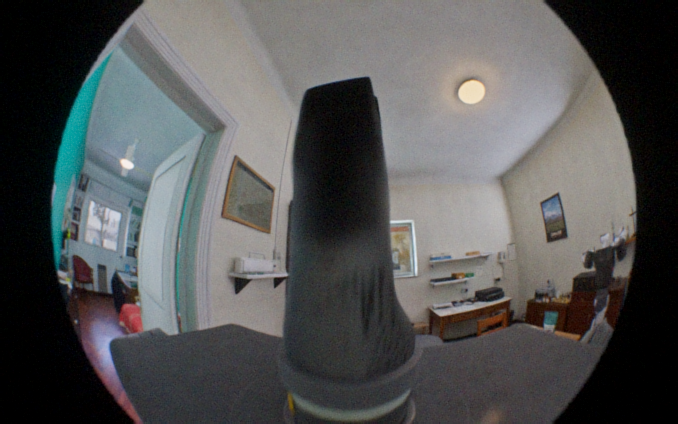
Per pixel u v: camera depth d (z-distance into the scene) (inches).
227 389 2.19
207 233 25.15
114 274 46.97
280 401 2.32
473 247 100.98
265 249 44.35
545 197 61.81
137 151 57.04
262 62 37.33
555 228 53.13
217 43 18.99
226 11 15.52
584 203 28.95
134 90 22.53
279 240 52.31
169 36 7.40
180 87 16.24
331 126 2.59
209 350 3.67
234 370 3.10
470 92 44.11
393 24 28.50
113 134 32.24
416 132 75.09
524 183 81.75
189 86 17.13
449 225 108.01
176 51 10.65
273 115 48.29
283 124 55.46
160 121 46.82
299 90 53.32
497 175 104.97
